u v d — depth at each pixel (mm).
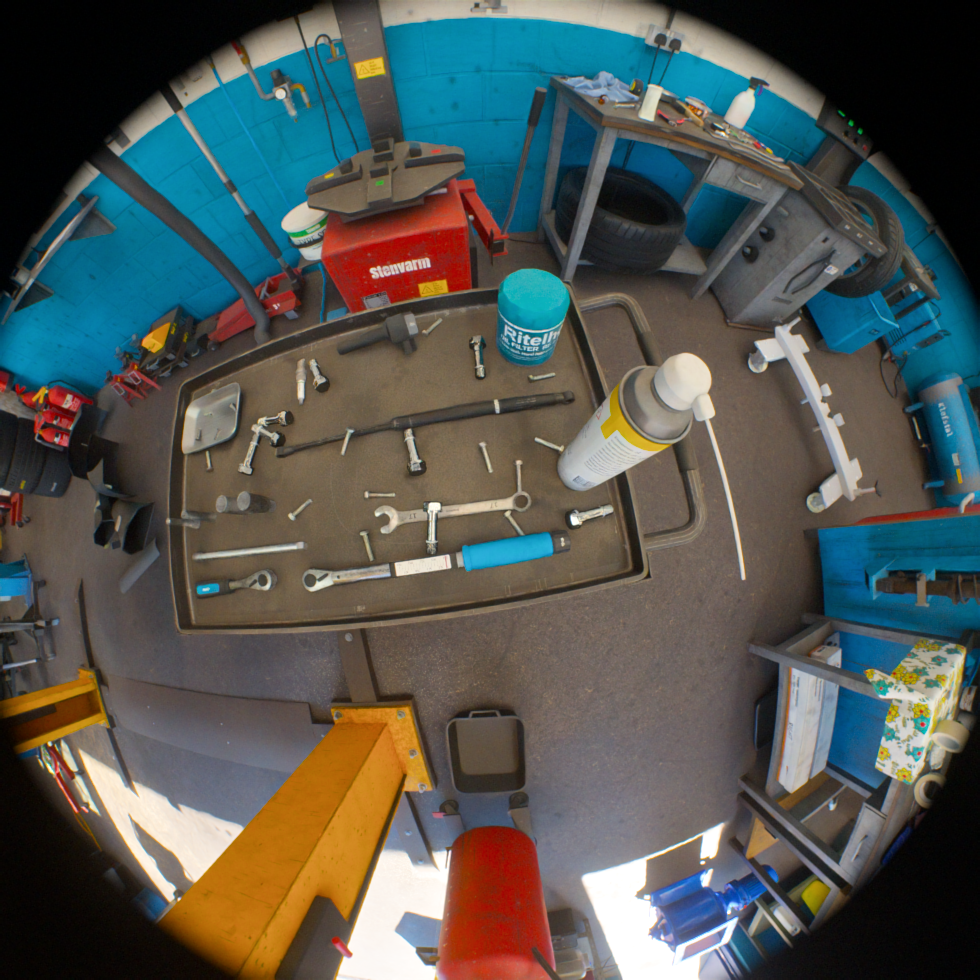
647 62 383
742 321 1283
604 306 400
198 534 388
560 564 386
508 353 399
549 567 385
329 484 398
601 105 445
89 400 1215
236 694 1087
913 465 1257
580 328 400
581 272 1354
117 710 989
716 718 1079
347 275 797
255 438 392
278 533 389
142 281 840
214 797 983
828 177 541
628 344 1297
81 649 1014
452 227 705
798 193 549
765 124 471
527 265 1356
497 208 1212
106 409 1289
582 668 1124
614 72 458
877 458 1252
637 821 1010
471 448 404
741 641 1126
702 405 149
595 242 1004
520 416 409
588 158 907
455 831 894
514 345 373
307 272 1352
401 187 594
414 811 1011
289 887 277
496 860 679
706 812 998
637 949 796
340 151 730
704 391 148
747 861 750
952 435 842
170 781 973
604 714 1096
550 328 334
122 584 1120
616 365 1281
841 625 866
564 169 979
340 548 387
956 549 361
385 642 1135
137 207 486
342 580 356
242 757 1024
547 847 997
